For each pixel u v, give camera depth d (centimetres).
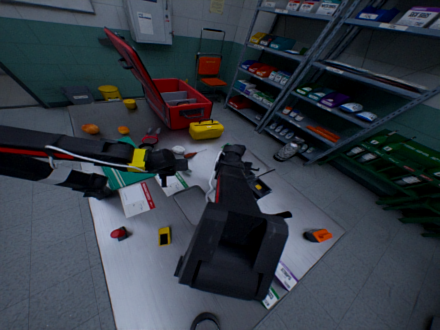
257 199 59.5
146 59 209.4
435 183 125.9
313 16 125.5
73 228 109.3
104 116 85.5
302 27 163.9
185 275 13.4
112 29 168.1
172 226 48.5
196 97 88.7
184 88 96.5
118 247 42.4
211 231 13.4
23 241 99.9
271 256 13.4
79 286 88.7
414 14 91.9
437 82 113.5
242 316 36.1
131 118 87.9
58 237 104.2
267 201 60.4
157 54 210.0
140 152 34.0
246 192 20.5
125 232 44.5
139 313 34.1
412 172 133.9
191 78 267.7
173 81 97.8
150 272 39.5
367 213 156.7
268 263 13.4
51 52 162.3
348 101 160.6
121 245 42.8
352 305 100.6
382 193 172.6
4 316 77.1
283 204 60.5
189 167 67.4
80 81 196.9
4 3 125.5
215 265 13.7
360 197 171.4
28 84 176.5
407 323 98.0
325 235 47.8
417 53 114.8
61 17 145.0
